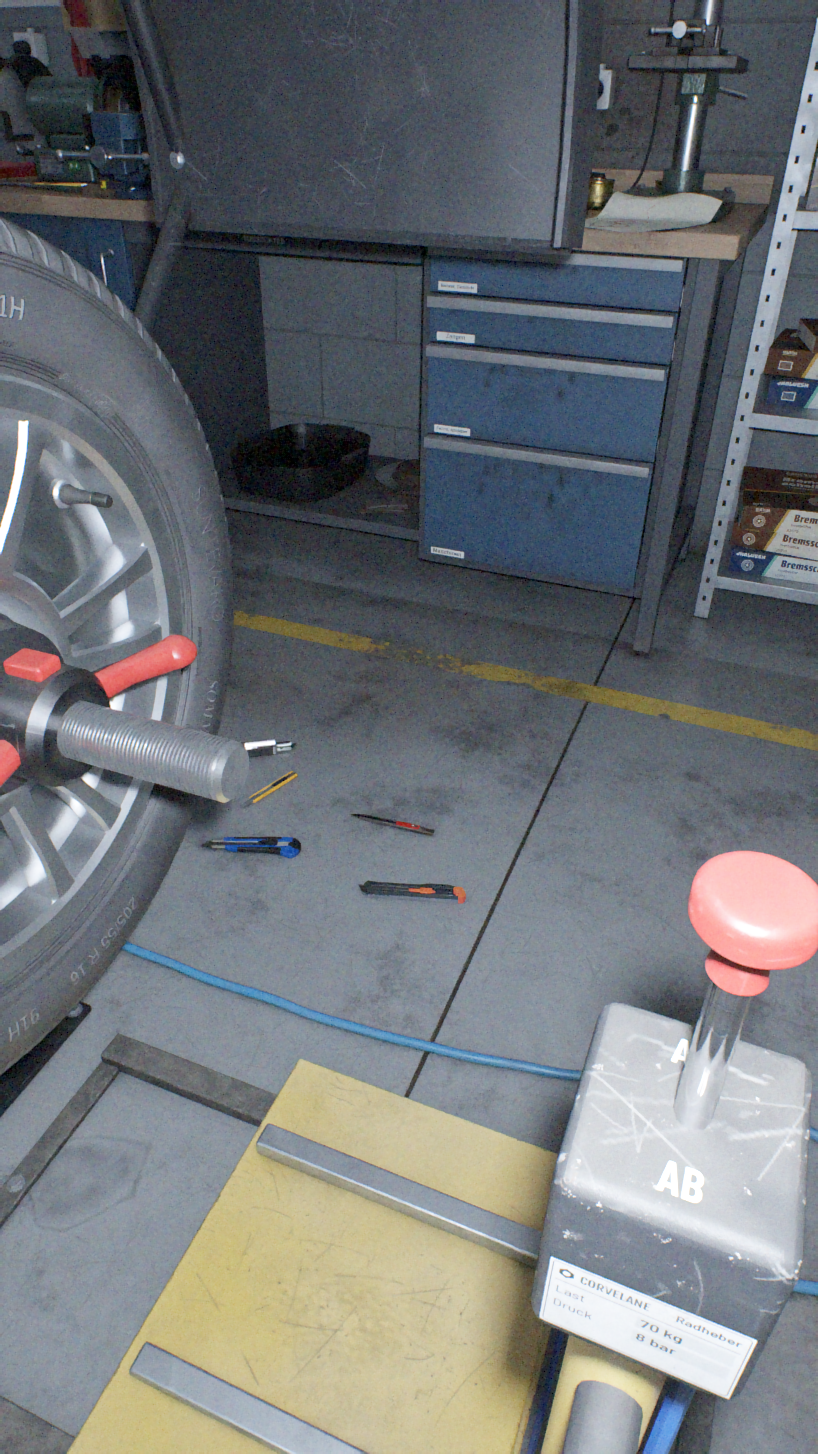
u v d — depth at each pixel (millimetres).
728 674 2140
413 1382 873
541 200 894
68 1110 1187
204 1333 905
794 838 1663
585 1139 235
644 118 2213
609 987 1377
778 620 2368
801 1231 219
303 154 955
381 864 1592
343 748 1875
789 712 2009
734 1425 923
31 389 601
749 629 2325
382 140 920
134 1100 1212
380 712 1987
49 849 736
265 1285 943
